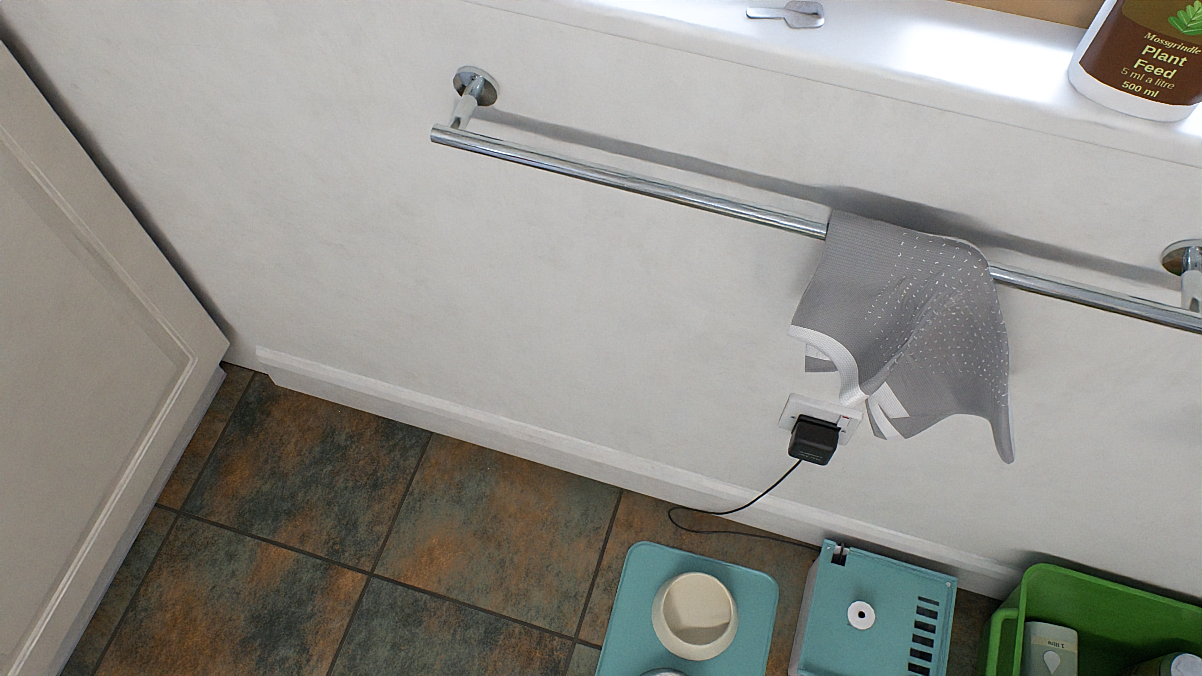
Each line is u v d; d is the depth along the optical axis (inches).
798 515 54.30
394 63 30.91
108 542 50.38
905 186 28.59
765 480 52.50
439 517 58.30
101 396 46.55
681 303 38.62
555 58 28.40
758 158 29.52
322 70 32.41
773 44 23.72
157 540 57.59
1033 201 27.49
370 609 55.62
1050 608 51.90
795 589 56.24
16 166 37.90
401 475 59.60
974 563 52.68
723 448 50.38
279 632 55.00
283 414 61.58
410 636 54.89
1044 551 49.25
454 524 58.09
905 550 53.70
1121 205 26.58
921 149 27.06
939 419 34.65
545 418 54.53
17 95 36.69
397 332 50.22
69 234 41.64
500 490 59.14
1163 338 31.12
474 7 27.58
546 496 58.96
